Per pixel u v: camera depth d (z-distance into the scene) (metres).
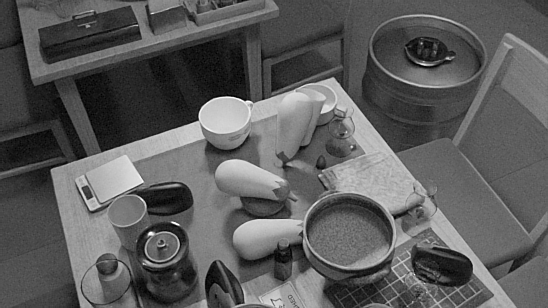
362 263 1.004
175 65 2.587
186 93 2.454
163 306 1.002
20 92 1.823
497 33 2.707
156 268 0.913
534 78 1.368
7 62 1.933
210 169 1.218
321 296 1.010
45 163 1.941
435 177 1.548
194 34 1.569
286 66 2.568
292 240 1.044
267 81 2.064
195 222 1.124
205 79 2.516
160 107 2.395
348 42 2.167
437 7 2.864
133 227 1.015
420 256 1.004
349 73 2.525
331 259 1.013
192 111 2.375
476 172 1.560
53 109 1.770
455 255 0.985
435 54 1.801
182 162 1.234
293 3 2.143
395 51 1.857
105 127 2.319
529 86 1.388
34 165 1.933
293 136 1.143
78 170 1.225
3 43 2.034
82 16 1.628
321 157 1.203
